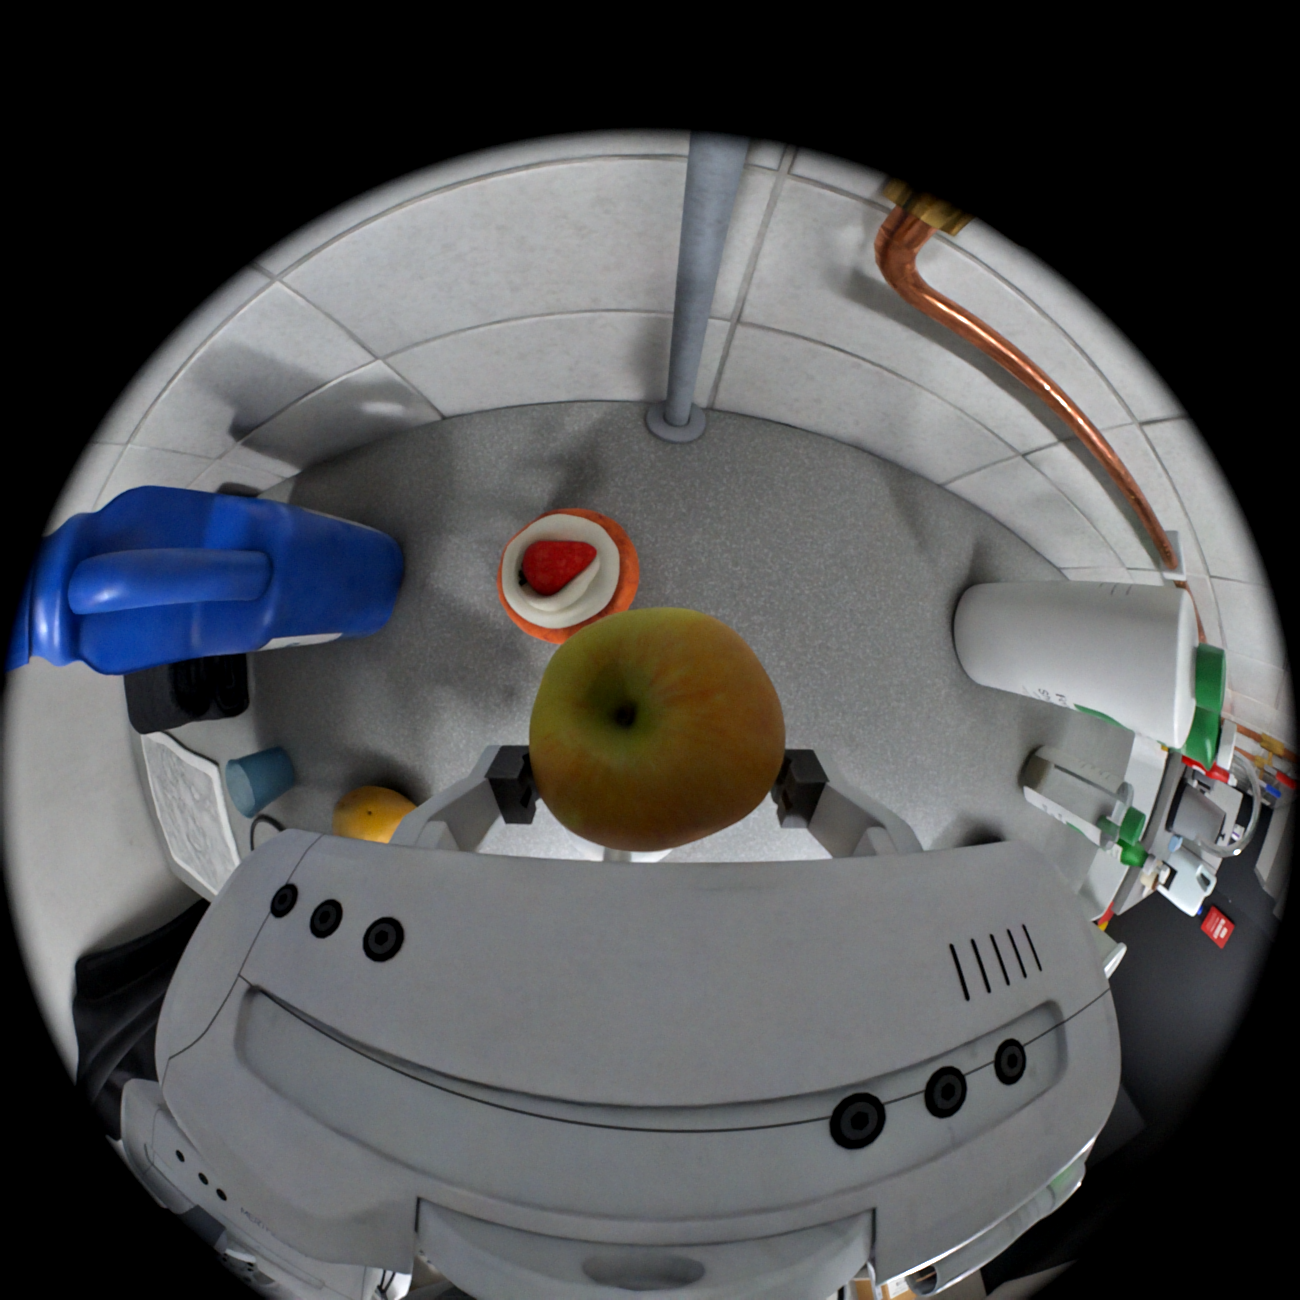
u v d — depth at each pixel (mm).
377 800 226
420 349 82
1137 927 833
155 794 265
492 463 178
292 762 251
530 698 237
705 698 71
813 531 196
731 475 184
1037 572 183
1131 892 379
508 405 166
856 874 55
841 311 55
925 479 170
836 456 173
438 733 244
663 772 75
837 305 52
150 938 218
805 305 59
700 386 147
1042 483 97
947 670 224
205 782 254
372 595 177
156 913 268
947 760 250
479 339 89
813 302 55
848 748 248
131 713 124
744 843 274
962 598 198
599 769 79
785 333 84
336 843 60
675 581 211
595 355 119
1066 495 88
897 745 246
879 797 261
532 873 57
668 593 214
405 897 51
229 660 189
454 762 252
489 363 114
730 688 72
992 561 187
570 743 82
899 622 214
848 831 84
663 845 85
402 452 166
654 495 190
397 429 161
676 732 73
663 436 171
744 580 210
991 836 265
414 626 217
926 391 87
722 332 93
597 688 84
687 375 113
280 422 84
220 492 113
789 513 192
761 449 175
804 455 175
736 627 221
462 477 180
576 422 169
